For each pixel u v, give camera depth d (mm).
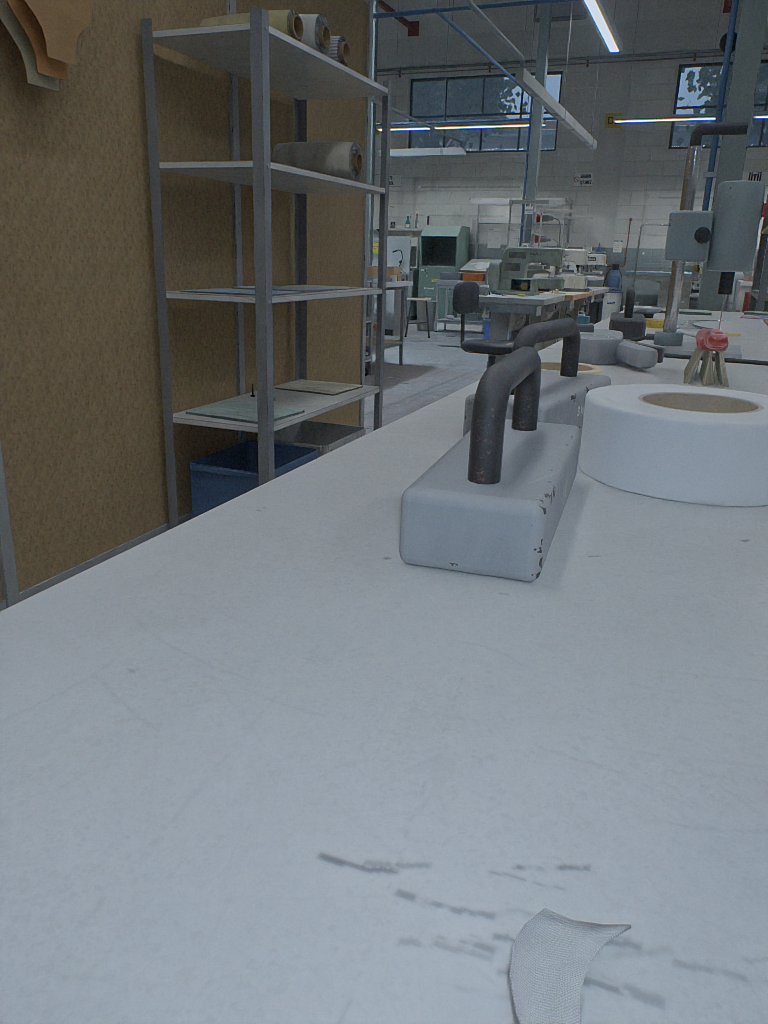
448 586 368
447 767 238
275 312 3107
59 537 2194
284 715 262
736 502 501
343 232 3562
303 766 236
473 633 323
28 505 2073
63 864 196
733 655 311
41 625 319
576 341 745
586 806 223
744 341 1593
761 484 499
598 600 358
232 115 2643
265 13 2047
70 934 176
